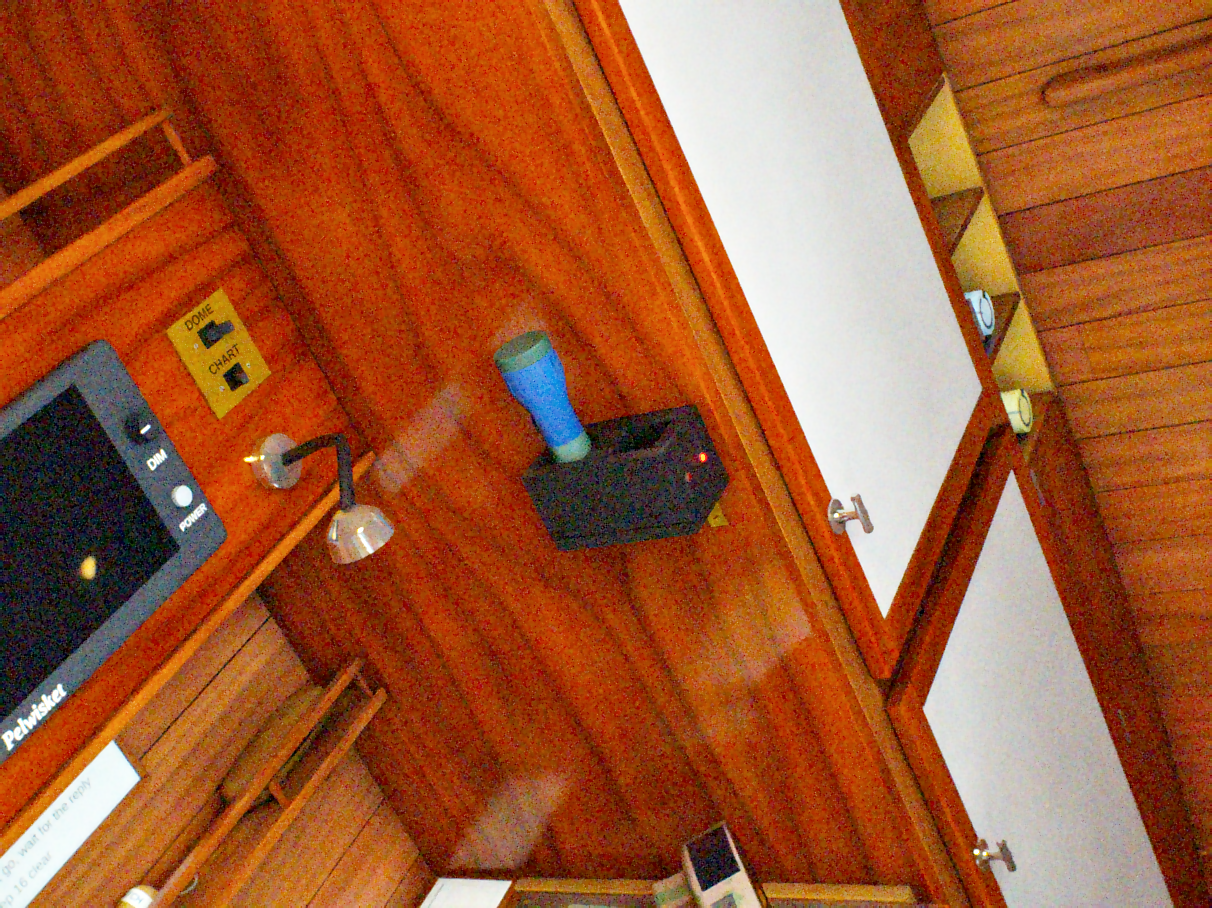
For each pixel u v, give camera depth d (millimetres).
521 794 1594
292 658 1622
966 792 1471
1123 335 1881
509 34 1091
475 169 1170
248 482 1270
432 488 1390
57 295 1140
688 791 1476
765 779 1420
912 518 1462
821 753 1369
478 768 1600
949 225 1761
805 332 1327
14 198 1108
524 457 1319
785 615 1293
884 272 1495
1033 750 1642
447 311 1263
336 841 1635
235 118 1243
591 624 1402
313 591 1550
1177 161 1735
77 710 1101
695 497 1183
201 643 1194
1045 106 1763
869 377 1427
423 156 1184
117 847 1407
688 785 1471
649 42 1174
